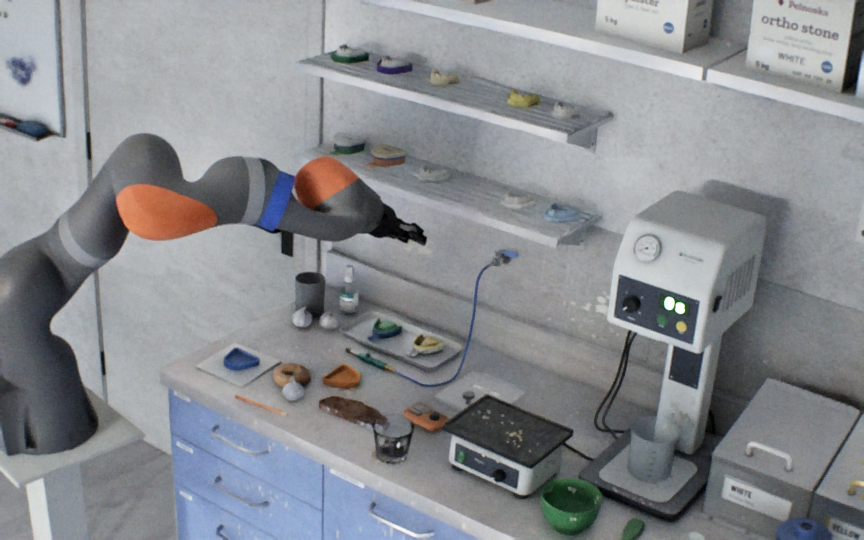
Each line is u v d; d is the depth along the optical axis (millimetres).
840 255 2529
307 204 2531
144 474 4095
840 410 2551
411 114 3092
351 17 3106
